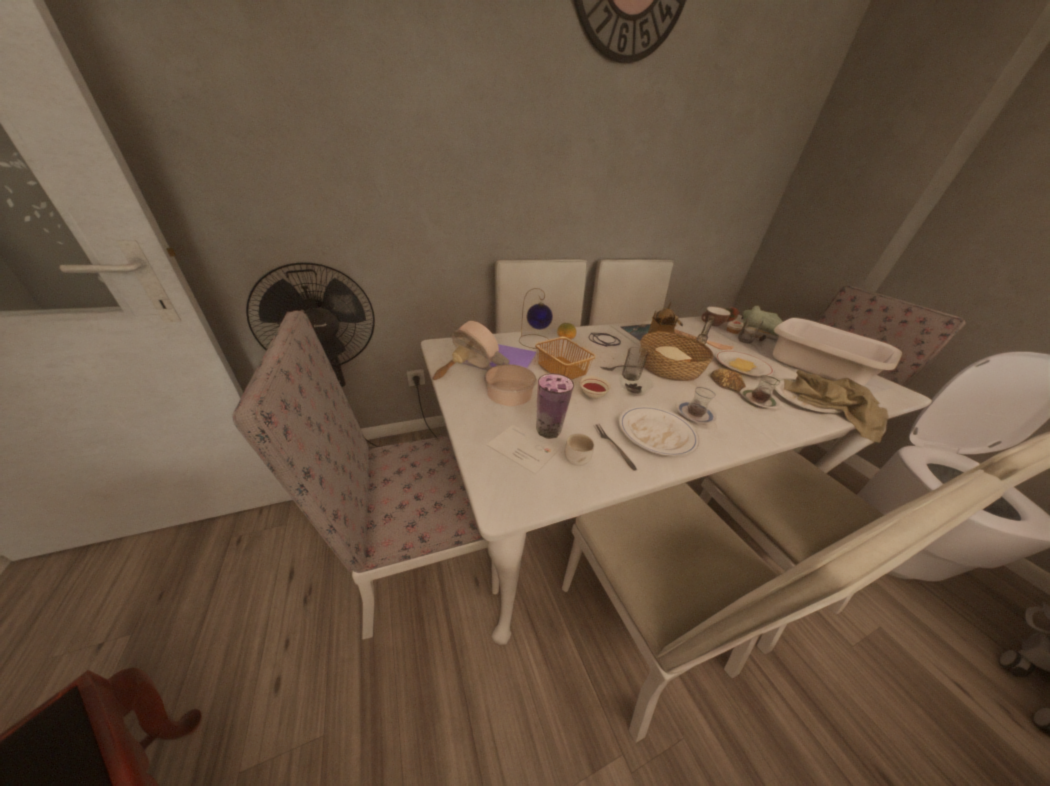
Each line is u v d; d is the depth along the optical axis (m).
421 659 1.081
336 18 1.001
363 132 1.165
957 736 1.037
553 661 1.106
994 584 1.473
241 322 1.350
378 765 0.887
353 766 0.882
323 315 1.098
